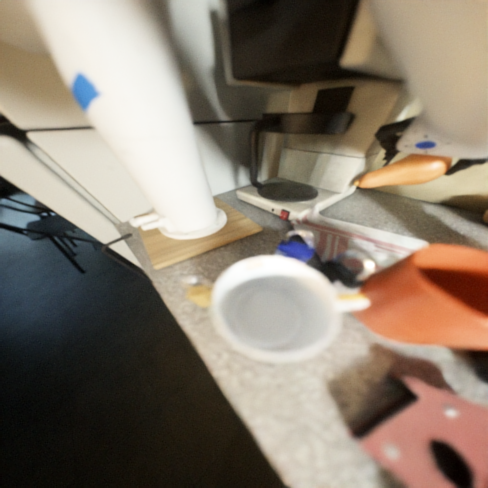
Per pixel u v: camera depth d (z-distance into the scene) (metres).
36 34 0.111
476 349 0.129
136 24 0.093
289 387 0.119
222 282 0.108
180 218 0.222
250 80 0.208
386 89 0.202
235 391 0.118
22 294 1.079
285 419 0.107
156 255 0.217
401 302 0.108
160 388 0.704
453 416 0.097
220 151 0.347
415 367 0.128
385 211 0.327
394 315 0.116
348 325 0.154
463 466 0.087
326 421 0.106
